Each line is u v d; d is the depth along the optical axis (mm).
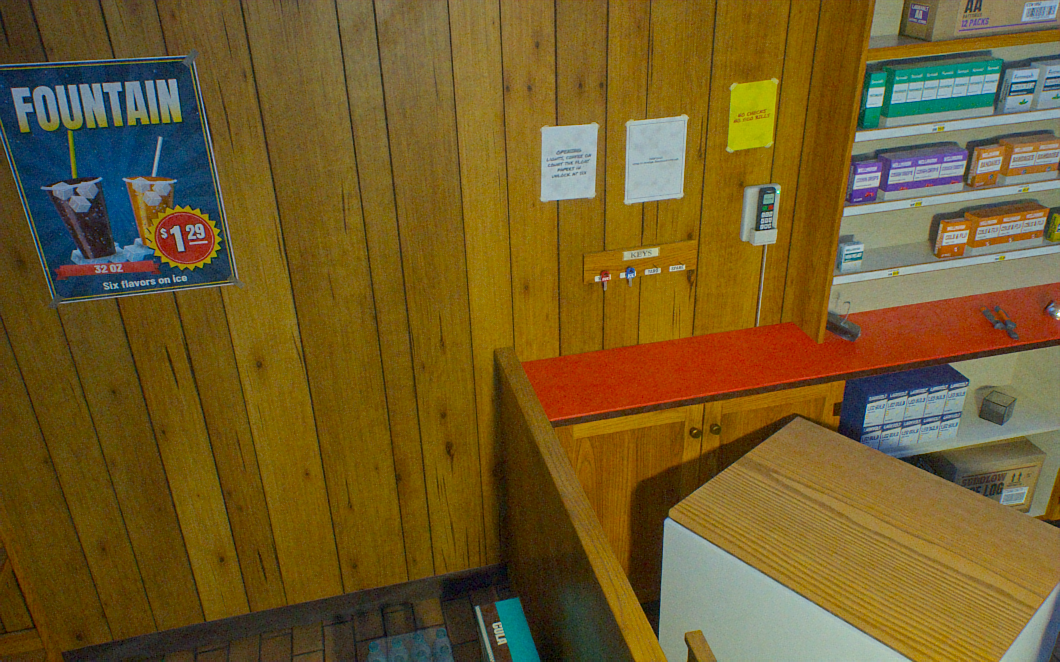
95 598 2752
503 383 2662
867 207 2578
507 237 2532
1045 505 3194
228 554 2797
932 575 2032
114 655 2863
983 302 2985
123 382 2453
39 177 2163
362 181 2357
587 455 2561
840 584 2014
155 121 2167
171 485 2636
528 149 2427
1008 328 2797
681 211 2629
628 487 2655
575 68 2357
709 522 2214
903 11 2487
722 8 2381
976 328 2825
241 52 2144
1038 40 2464
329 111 2255
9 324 2308
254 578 2864
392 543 2935
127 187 2221
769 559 2091
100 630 2810
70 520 2608
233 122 2212
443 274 2536
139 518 2661
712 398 2544
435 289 2551
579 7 2288
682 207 2624
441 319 2600
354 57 2210
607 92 2408
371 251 2452
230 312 2435
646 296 2735
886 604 1958
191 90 2154
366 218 2405
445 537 2978
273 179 2298
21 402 2410
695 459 2661
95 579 2721
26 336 2332
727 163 2594
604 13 2310
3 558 2521
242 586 2866
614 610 1727
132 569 2736
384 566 2971
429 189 2411
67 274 2283
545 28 2291
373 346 2587
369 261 2464
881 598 1974
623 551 2770
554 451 2202
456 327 2624
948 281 2983
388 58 2231
